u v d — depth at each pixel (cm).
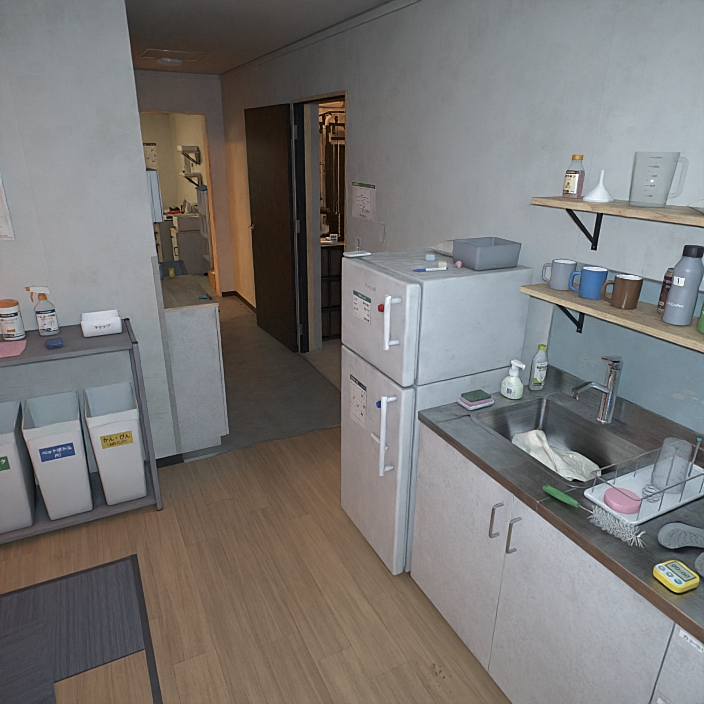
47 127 226.1
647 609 116.1
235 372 428.7
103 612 208.0
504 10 200.8
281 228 442.1
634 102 161.1
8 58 212.9
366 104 301.6
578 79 177.1
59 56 219.9
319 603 213.9
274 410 368.3
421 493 197.3
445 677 184.7
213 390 311.3
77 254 247.4
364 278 203.0
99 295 257.6
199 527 255.4
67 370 262.4
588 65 173.0
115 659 189.3
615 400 182.6
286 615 208.3
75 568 230.1
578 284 188.9
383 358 199.4
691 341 135.1
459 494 174.8
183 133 775.6
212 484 287.7
